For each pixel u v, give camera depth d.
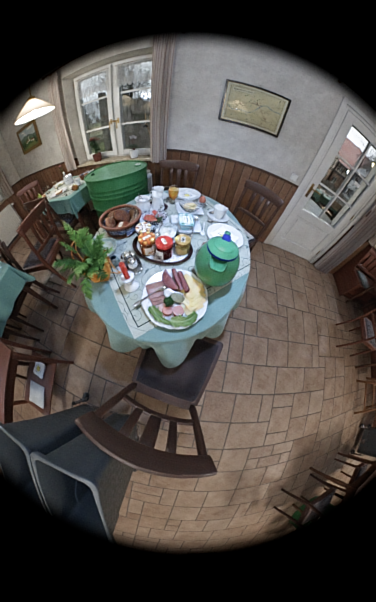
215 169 1.187
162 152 1.044
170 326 0.480
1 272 0.486
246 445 0.786
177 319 0.483
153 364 0.675
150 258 0.620
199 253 0.488
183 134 0.890
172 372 0.666
